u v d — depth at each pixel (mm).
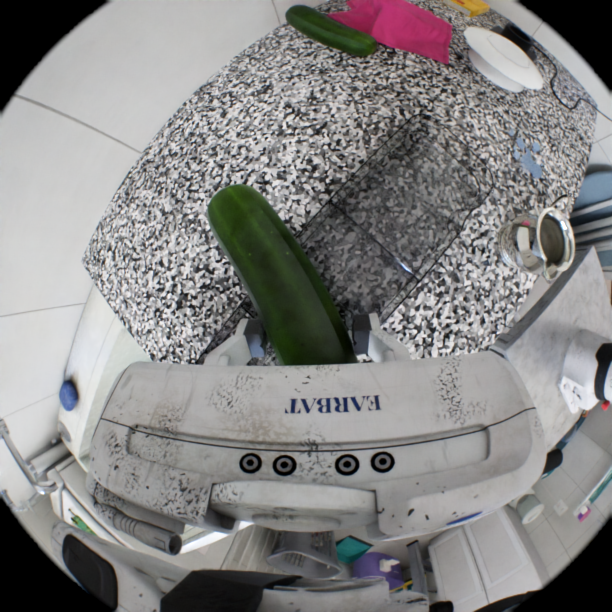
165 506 62
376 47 217
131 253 302
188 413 96
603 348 288
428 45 225
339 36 209
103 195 282
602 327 370
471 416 84
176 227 291
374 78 246
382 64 241
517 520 926
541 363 405
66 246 270
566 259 170
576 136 205
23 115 73
